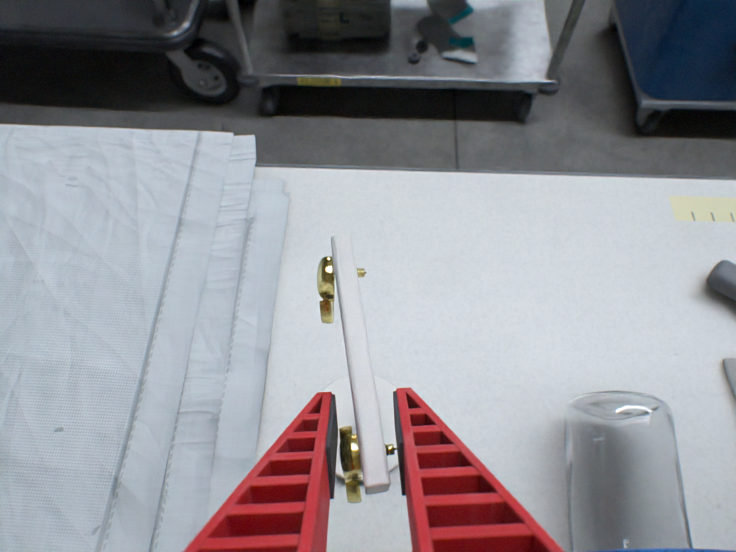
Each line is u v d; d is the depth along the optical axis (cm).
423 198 29.3
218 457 22.6
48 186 29.3
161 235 27.7
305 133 151.3
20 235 27.8
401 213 28.9
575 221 28.4
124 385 24.0
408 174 30.1
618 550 17.5
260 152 148.3
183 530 21.3
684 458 22.7
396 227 28.4
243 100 157.7
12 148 30.6
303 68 139.2
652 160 144.8
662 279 26.7
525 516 10.1
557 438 23.2
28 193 29.1
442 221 28.6
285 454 12.7
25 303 26.0
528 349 25.1
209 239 27.6
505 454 22.9
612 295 26.4
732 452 22.8
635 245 27.7
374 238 28.1
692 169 143.1
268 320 25.6
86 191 29.1
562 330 25.5
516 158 145.8
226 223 28.1
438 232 28.3
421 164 145.4
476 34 144.3
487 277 26.9
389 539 21.5
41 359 24.6
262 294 26.3
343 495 22.3
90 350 24.8
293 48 142.8
